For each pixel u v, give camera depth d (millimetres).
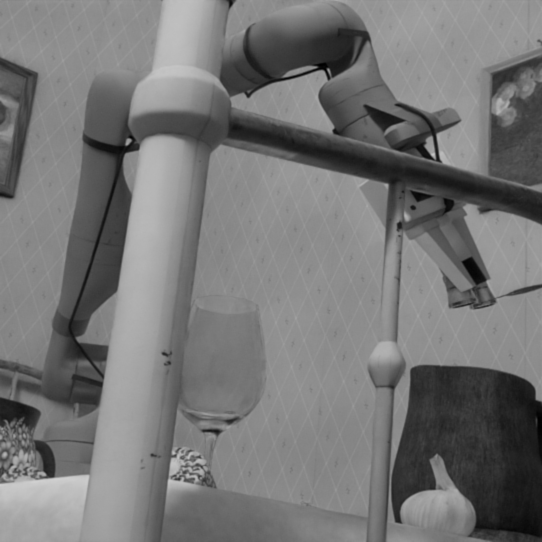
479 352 2361
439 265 1230
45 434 1569
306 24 1212
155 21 3452
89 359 1558
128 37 3368
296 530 704
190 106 641
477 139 2565
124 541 558
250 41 1277
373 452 711
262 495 2669
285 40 1221
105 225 1501
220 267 3071
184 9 674
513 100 2514
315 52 1225
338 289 2720
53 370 1574
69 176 3117
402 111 1197
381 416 717
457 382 1019
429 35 2793
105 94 1446
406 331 2523
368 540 690
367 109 1217
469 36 2693
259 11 3347
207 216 3190
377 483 701
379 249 2668
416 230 1217
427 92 2730
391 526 781
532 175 2406
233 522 673
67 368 1575
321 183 2893
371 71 1234
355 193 2791
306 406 2665
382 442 710
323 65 1303
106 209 1478
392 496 1025
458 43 2711
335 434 2570
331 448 2565
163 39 672
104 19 3324
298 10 1222
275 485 2650
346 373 2609
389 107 1206
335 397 2609
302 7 1230
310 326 2746
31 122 3077
